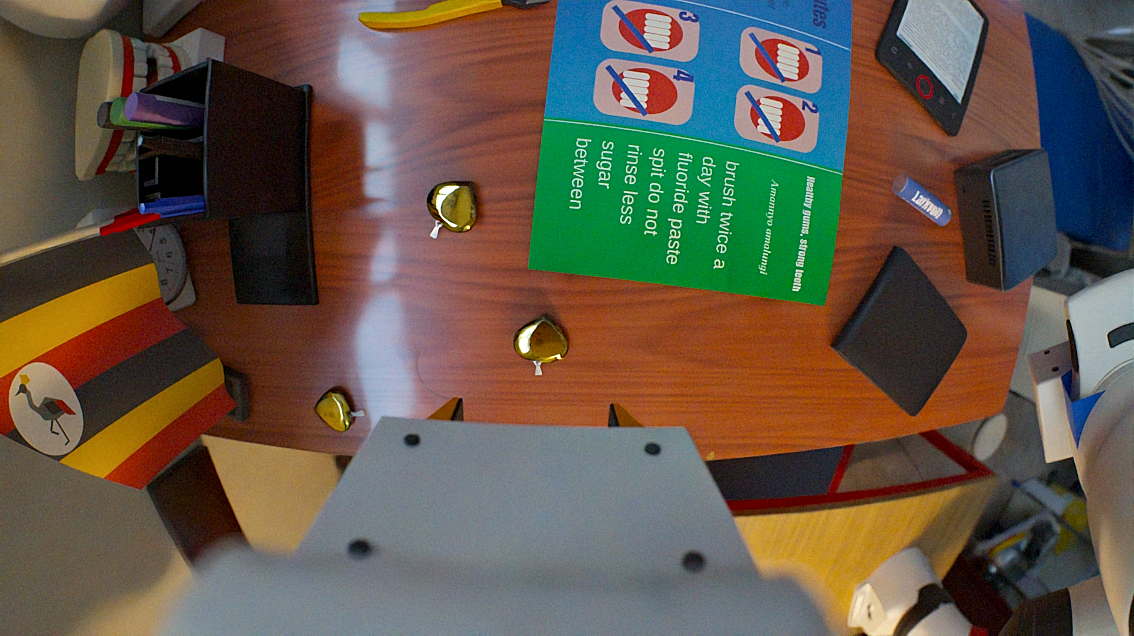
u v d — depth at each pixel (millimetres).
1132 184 455
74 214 200
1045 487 1180
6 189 119
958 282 290
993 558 969
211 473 366
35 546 120
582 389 315
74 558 158
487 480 122
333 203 279
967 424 944
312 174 273
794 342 305
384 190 277
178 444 202
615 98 260
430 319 302
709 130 265
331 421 315
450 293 297
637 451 141
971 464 581
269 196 232
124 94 155
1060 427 150
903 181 257
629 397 317
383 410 322
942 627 380
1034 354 207
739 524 509
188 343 213
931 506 519
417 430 144
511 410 320
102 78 138
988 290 292
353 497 106
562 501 115
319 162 271
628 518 109
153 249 246
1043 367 179
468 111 263
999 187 218
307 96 251
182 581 289
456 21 246
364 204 279
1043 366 180
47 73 130
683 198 275
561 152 269
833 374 313
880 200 275
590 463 134
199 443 369
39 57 116
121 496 239
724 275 285
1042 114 429
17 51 91
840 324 301
